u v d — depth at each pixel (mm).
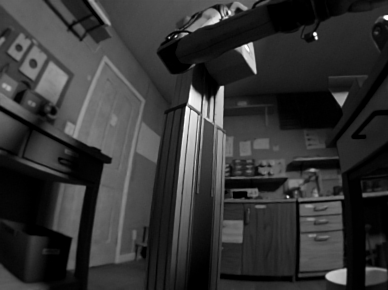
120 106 2102
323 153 2340
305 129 2532
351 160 441
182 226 534
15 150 547
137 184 2355
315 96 2639
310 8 286
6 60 845
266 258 1564
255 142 2661
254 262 1577
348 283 396
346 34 1693
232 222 1779
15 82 589
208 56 415
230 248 1685
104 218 1744
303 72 2379
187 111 653
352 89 443
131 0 1598
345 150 479
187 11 1732
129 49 2224
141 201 2408
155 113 2898
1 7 732
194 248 553
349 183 489
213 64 747
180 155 588
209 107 778
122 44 2097
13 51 872
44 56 1117
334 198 1581
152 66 2515
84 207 920
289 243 1562
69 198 1370
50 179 951
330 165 2255
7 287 435
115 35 1959
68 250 778
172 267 469
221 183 752
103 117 1837
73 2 1229
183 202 557
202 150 682
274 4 317
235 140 2752
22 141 578
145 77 2628
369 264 1558
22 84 979
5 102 489
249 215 1764
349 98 471
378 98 302
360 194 467
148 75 2690
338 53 1965
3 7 758
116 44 1989
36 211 1011
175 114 673
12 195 907
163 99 3172
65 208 1317
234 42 382
